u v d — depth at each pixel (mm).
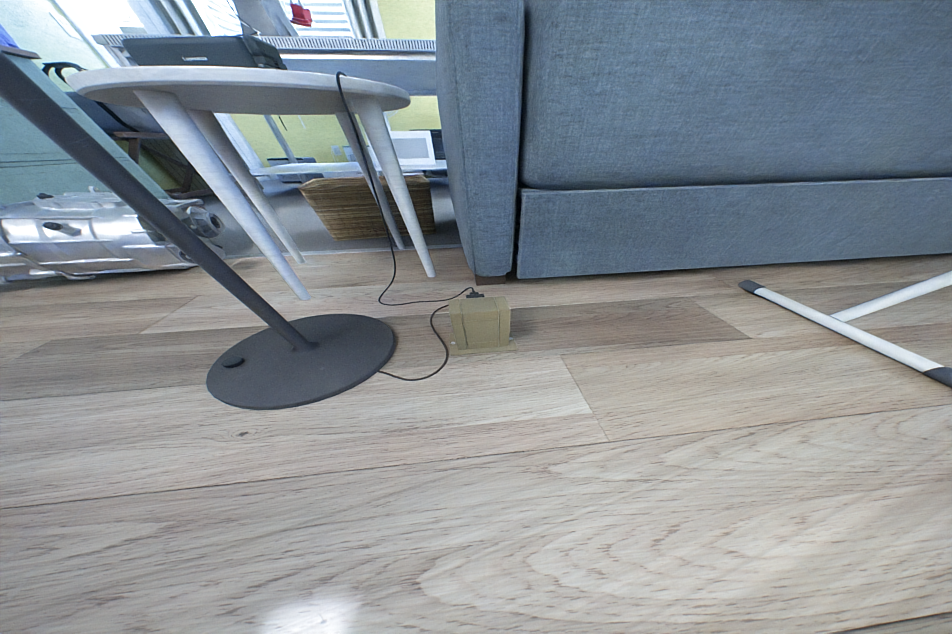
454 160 441
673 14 313
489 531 254
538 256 581
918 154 483
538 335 510
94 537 256
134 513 272
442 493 283
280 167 2022
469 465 307
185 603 217
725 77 364
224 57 378
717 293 636
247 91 366
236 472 304
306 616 210
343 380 404
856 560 232
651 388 397
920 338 483
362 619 208
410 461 311
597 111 381
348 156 2829
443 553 241
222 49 372
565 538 249
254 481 297
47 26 1457
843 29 337
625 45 330
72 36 1550
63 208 650
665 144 426
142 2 2012
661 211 523
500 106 362
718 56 345
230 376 414
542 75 353
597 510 267
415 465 308
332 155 2923
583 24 314
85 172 1155
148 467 311
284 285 714
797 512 263
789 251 650
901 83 391
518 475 296
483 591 220
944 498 270
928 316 541
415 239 643
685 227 560
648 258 620
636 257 613
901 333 496
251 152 2848
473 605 214
